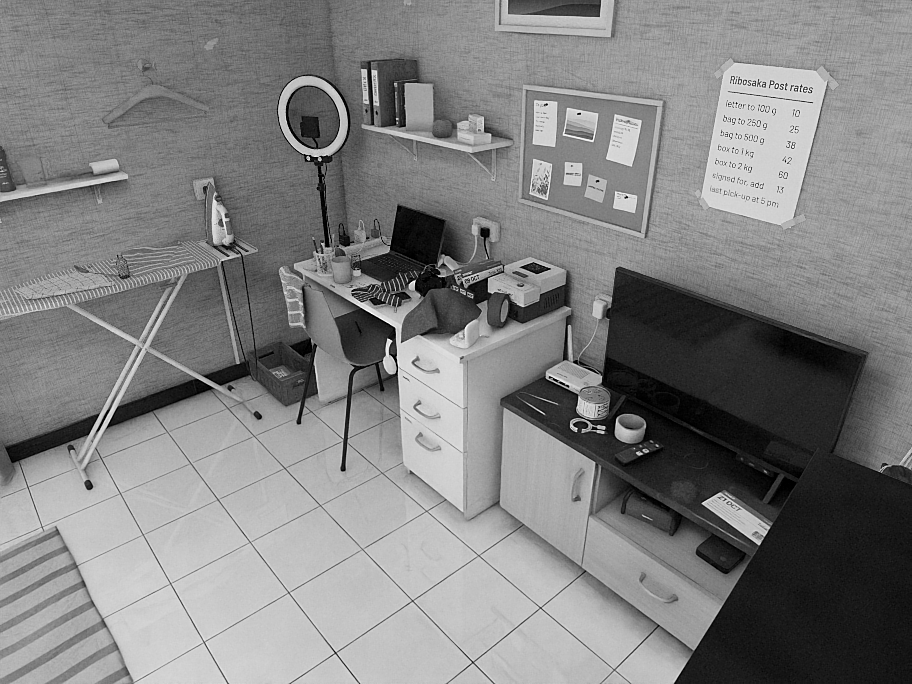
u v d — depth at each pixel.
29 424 2.695
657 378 1.920
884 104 1.384
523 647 1.909
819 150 1.523
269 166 3.005
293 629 1.969
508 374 2.211
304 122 2.798
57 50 2.276
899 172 1.405
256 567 2.191
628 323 1.938
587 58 1.946
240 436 2.866
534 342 2.244
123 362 2.879
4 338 2.510
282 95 2.792
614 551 1.951
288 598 2.075
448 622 1.991
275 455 2.744
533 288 2.160
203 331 3.090
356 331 2.800
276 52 2.824
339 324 2.836
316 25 2.899
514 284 2.192
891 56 1.342
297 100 2.975
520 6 2.061
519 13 2.074
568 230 2.237
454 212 2.691
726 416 1.772
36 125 2.320
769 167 1.625
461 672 1.837
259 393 3.184
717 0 1.590
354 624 1.986
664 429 1.977
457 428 2.182
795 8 1.457
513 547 2.269
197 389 3.166
